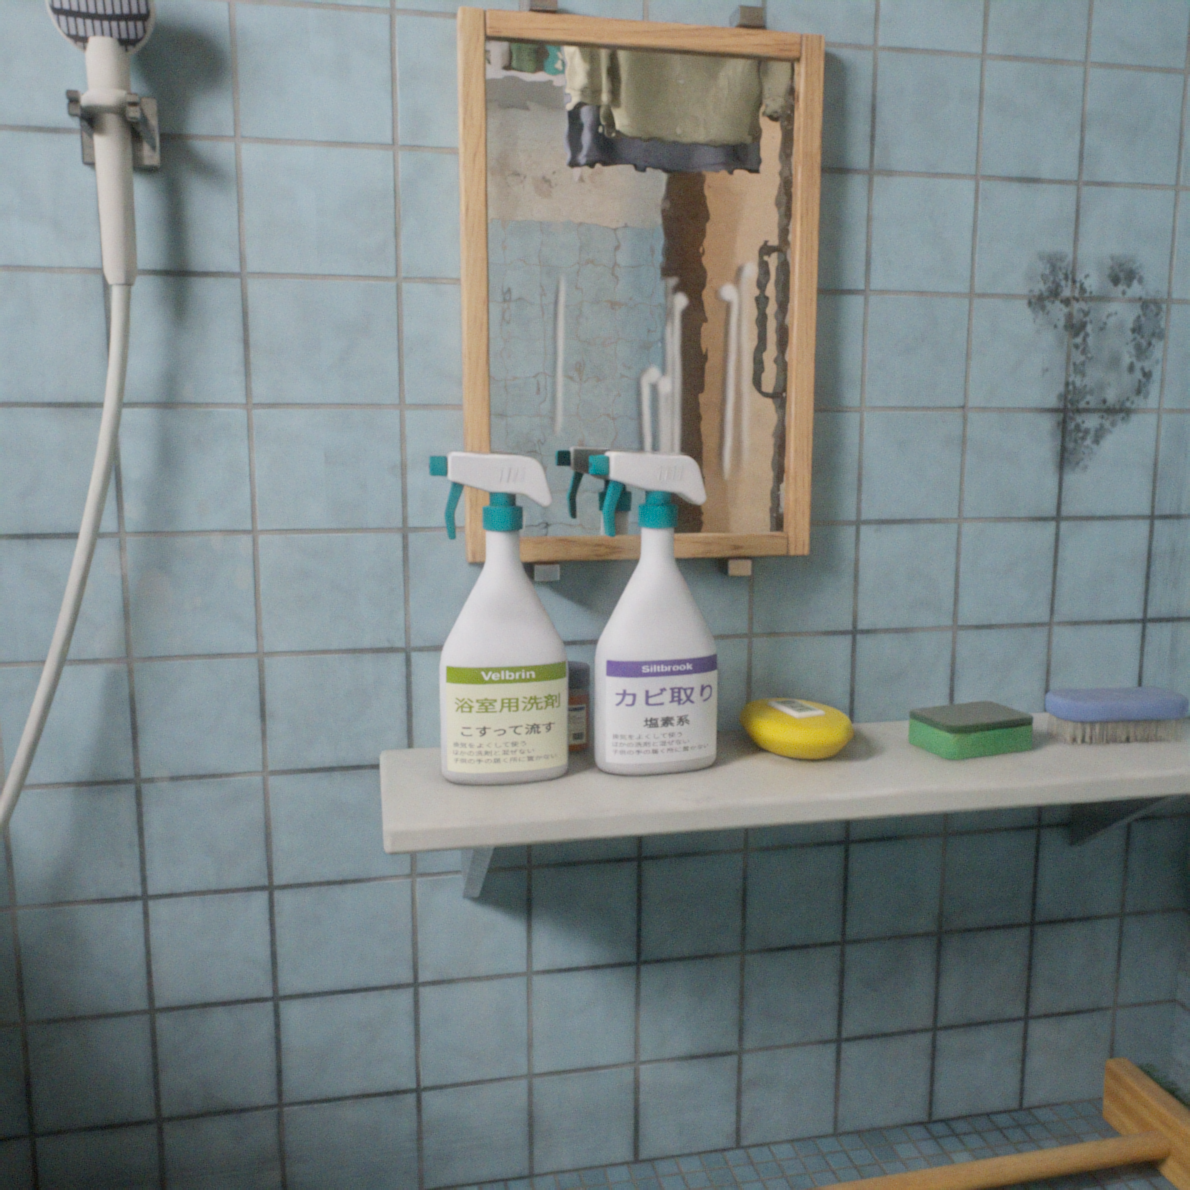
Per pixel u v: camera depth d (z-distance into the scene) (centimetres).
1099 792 94.7
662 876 109.5
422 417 98.2
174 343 93.2
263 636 98.2
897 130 103.3
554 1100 110.7
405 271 96.1
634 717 92.6
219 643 97.5
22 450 92.0
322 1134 106.2
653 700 92.6
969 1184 105.8
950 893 116.5
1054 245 108.2
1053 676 115.2
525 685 90.3
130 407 93.2
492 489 89.1
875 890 114.6
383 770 95.7
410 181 95.1
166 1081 102.3
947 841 115.5
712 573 105.9
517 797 88.5
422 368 97.6
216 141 91.6
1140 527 114.7
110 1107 101.6
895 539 109.3
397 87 93.8
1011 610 113.1
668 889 109.8
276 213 93.3
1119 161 108.3
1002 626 113.2
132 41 85.1
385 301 96.2
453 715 90.3
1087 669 115.9
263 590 97.6
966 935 117.7
